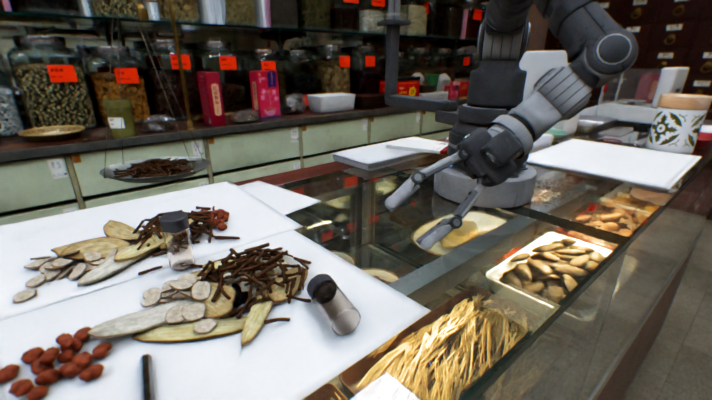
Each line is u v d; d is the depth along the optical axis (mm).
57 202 1344
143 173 735
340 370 281
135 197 1470
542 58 1113
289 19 1953
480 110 569
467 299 631
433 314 610
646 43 2693
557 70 346
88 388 266
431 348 475
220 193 654
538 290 662
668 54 2616
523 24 508
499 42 543
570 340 544
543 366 538
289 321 334
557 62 1086
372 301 361
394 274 706
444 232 346
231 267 367
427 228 950
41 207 1314
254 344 307
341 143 2088
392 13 818
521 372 494
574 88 339
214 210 527
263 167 1806
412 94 2392
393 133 2345
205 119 1675
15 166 1207
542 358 553
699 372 1473
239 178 1740
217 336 312
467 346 482
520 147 320
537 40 3520
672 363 1516
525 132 336
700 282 2070
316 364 286
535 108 340
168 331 315
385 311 347
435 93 2499
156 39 1650
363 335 317
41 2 1333
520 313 616
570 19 345
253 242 479
